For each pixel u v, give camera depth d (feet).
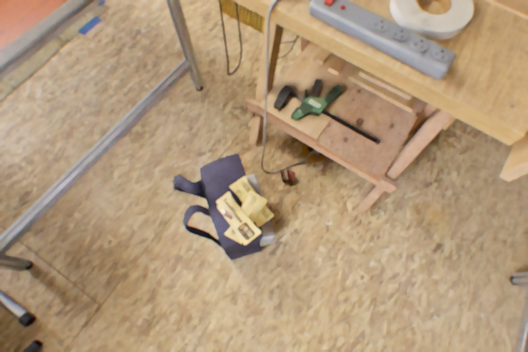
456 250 4.442
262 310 4.090
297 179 4.747
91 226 4.405
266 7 2.191
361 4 2.189
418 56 1.916
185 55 4.506
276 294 4.164
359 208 4.566
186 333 3.968
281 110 3.942
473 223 4.589
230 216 3.129
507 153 5.014
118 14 5.785
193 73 4.807
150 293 4.121
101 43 5.538
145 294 4.115
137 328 3.971
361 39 2.037
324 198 4.654
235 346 3.934
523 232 4.565
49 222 4.406
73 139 4.868
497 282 4.305
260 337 3.978
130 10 5.828
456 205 4.679
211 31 5.711
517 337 3.746
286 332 4.007
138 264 4.244
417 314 4.130
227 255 4.128
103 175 4.675
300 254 4.357
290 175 4.560
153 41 5.589
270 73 3.779
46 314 3.996
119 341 3.914
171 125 5.006
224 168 3.370
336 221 4.537
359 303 4.156
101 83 5.245
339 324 4.059
